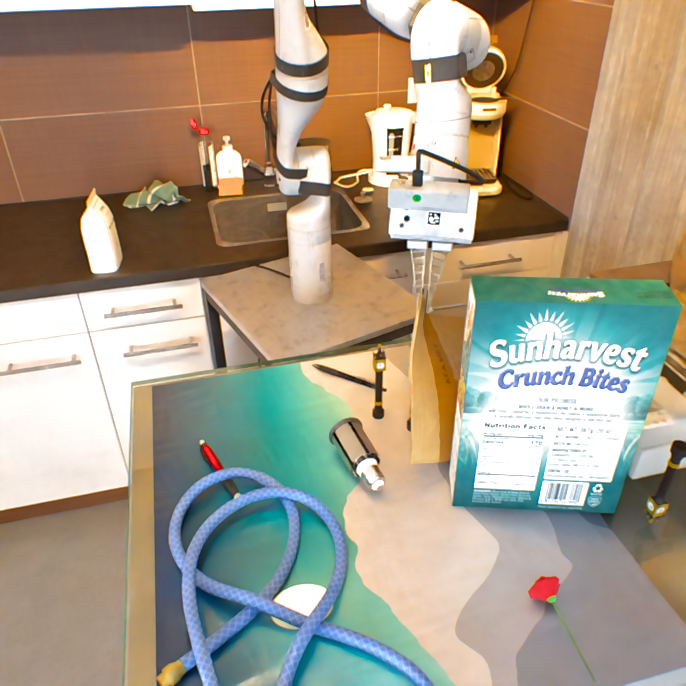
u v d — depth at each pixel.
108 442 1.900
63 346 1.695
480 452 0.742
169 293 1.692
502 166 2.216
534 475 0.755
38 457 1.864
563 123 1.829
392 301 1.389
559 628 0.657
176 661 0.616
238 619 0.654
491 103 1.913
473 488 0.775
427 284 1.894
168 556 0.738
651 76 1.469
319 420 0.938
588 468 0.742
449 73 0.754
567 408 0.696
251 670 0.624
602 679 0.612
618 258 1.682
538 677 0.614
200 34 1.917
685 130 1.395
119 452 1.930
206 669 0.590
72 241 1.790
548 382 0.679
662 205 1.497
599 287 0.648
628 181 1.599
